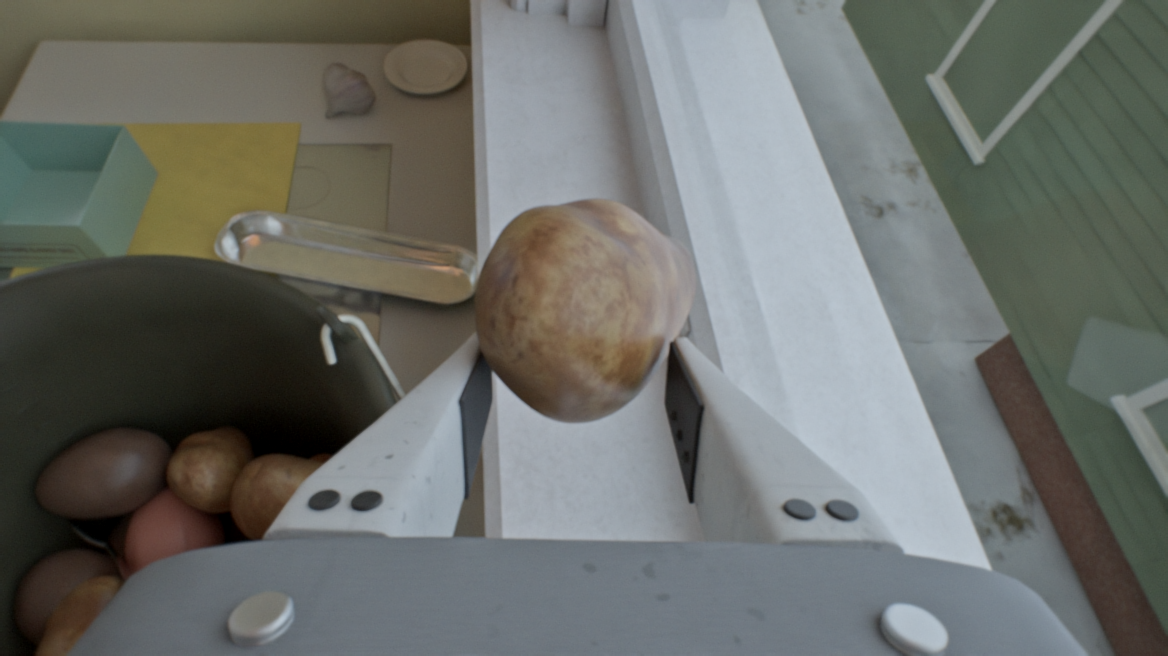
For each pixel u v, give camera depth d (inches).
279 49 32.35
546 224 5.26
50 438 16.01
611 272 5.15
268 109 30.08
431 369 23.79
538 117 16.56
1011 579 2.81
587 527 11.23
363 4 32.64
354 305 24.93
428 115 30.79
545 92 17.09
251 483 14.41
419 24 33.92
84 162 26.62
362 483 3.57
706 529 4.65
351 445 4.02
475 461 5.51
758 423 4.44
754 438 4.21
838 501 3.45
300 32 33.65
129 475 15.86
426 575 2.56
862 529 3.27
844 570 2.65
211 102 30.00
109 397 16.46
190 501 15.58
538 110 16.70
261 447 20.49
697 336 11.63
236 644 2.25
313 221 25.65
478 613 2.37
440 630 2.29
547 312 4.90
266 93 30.62
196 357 16.33
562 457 11.85
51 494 15.48
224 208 26.78
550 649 2.22
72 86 29.77
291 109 30.21
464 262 25.88
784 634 2.31
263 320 14.60
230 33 33.30
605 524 11.28
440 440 4.27
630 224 6.00
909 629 2.29
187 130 28.91
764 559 2.69
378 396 13.16
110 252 24.22
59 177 26.78
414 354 24.06
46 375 14.96
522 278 4.93
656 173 13.81
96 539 17.54
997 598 2.61
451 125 30.57
